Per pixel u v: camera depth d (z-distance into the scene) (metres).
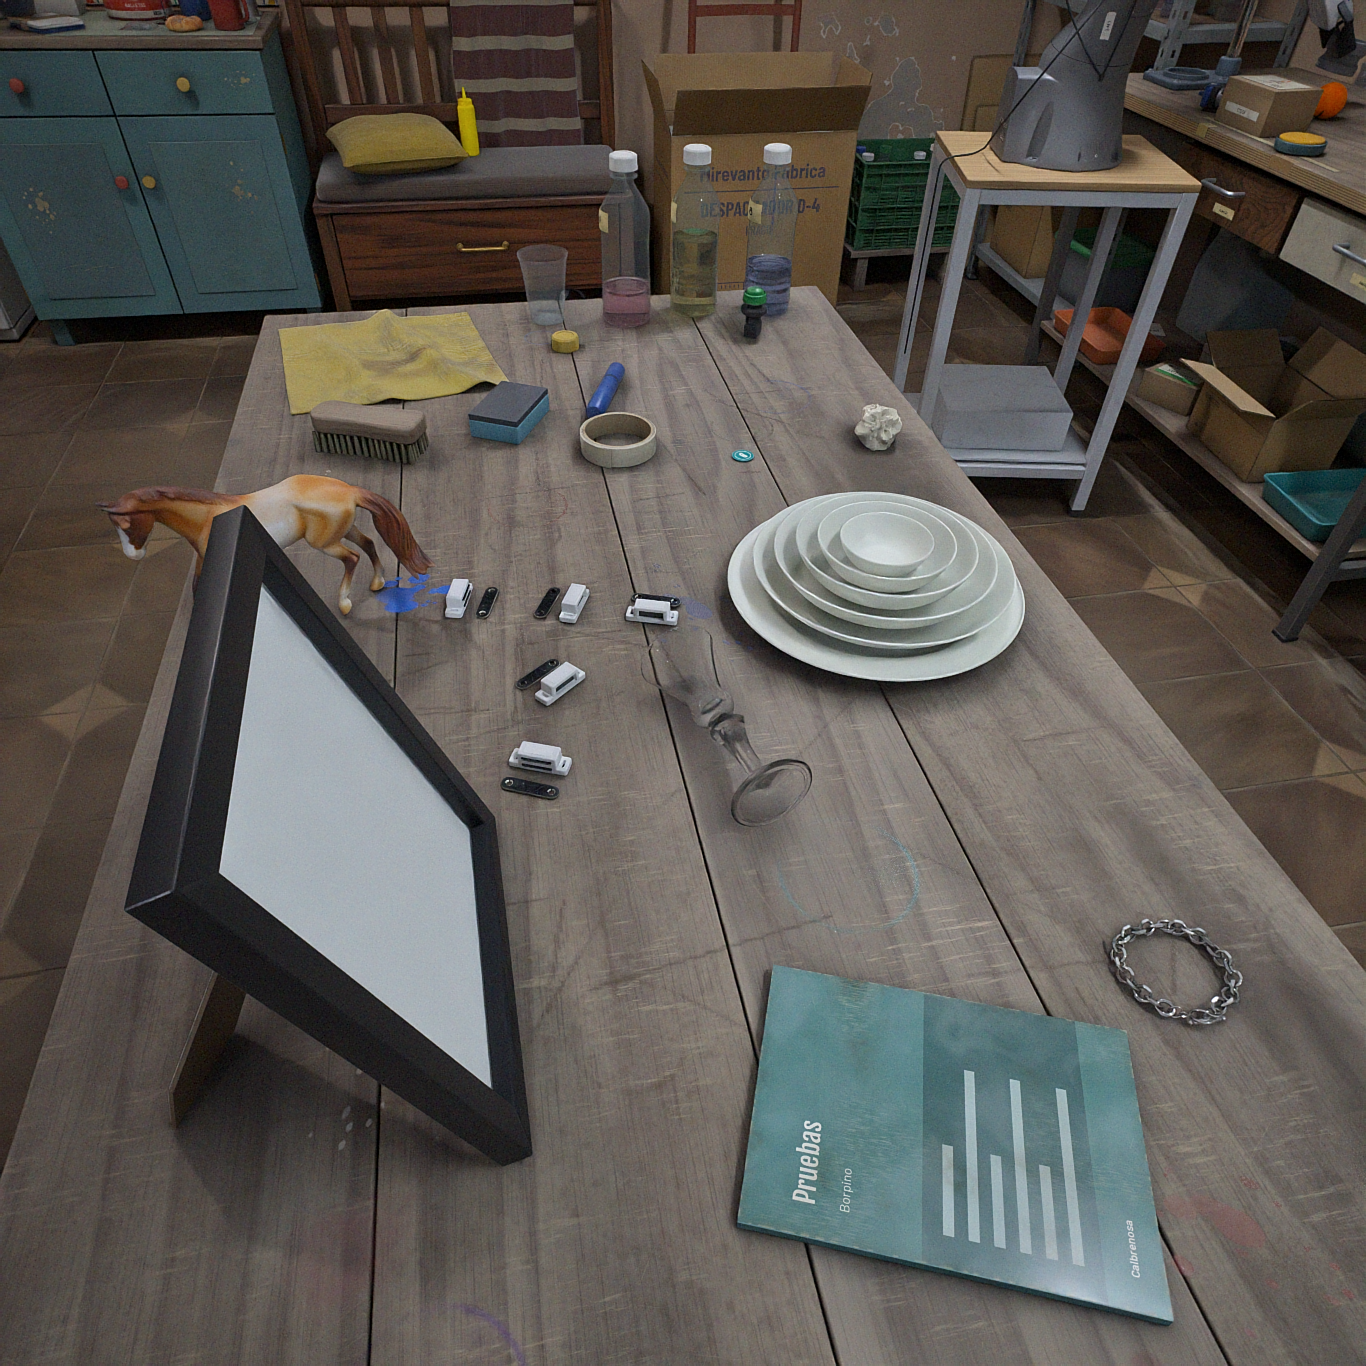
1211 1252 0.488
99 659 1.930
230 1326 0.456
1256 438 2.088
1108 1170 0.507
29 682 1.877
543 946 0.608
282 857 0.405
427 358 1.212
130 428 2.621
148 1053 0.553
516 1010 0.566
